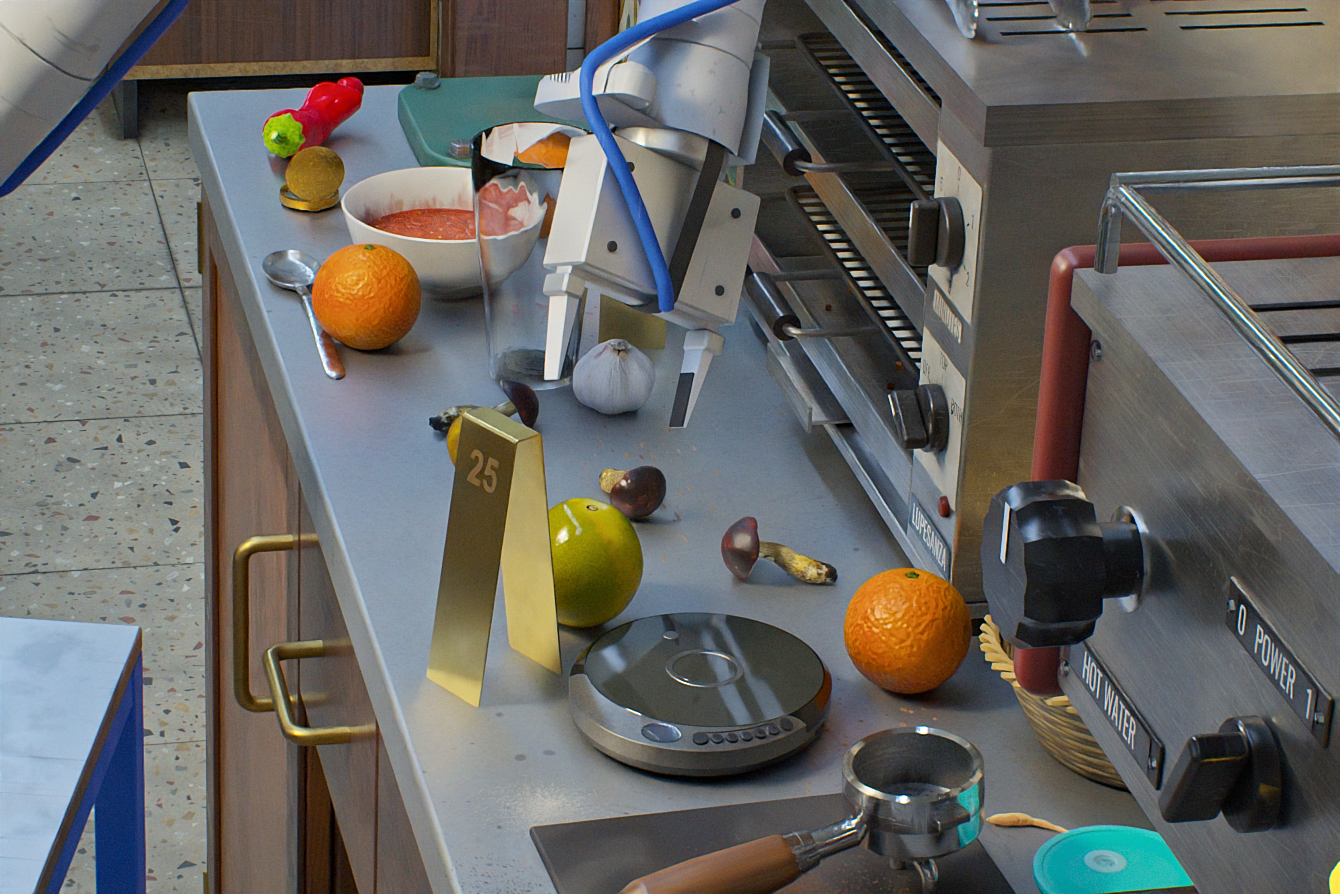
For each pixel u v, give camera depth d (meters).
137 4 1.956
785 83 2.402
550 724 1.943
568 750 1.918
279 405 2.364
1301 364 1.027
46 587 4.014
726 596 2.087
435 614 1.971
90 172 5.175
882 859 1.821
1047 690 1.248
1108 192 1.157
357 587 2.078
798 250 2.455
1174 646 1.131
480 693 1.952
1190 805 1.063
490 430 1.919
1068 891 1.773
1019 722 1.967
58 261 4.870
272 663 2.260
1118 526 1.160
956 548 2.009
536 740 1.926
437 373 2.355
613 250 2.034
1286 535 1.021
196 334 4.668
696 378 2.087
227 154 2.702
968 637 1.976
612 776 1.896
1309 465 1.051
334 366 2.347
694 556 2.132
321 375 2.344
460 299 2.470
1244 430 1.071
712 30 2.067
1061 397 1.202
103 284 4.804
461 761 1.903
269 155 2.704
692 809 1.857
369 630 2.033
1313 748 1.029
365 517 2.160
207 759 3.047
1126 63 1.971
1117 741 1.186
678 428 2.294
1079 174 1.930
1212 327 1.142
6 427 4.387
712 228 2.081
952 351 1.992
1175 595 1.128
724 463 2.250
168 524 4.169
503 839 1.834
